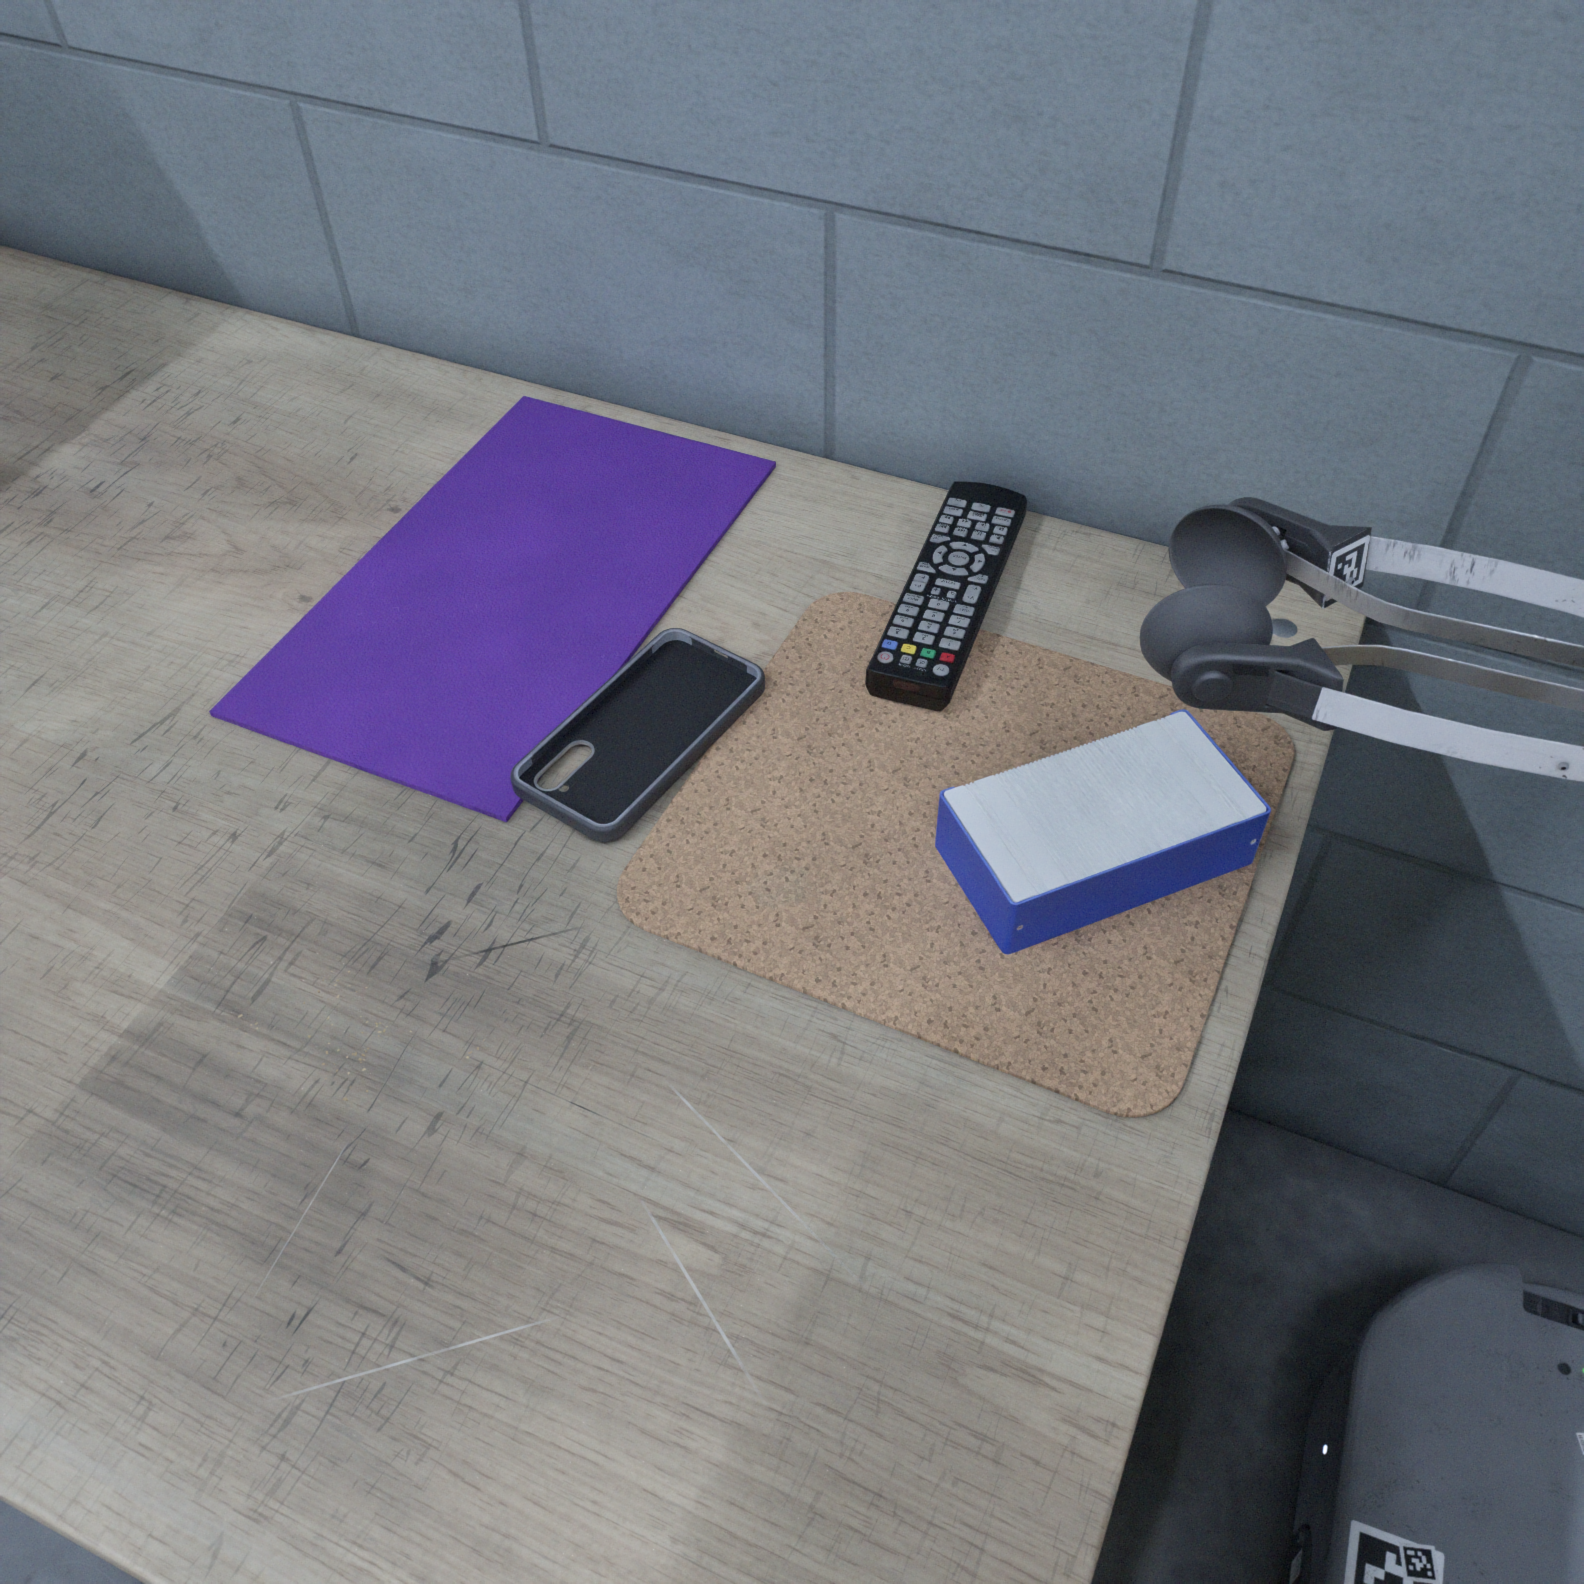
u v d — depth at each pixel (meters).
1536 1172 1.235
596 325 1.018
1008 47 0.767
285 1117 0.677
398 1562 0.551
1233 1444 1.163
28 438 1.039
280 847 0.784
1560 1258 1.261
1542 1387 1.032
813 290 0.923
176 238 1.134
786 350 0.964
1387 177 0.734
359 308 1.104
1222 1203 1.298
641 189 0.924
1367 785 1.016
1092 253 0.827
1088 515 0.955
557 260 0.992
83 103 1.075
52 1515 0.564
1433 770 0.983
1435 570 0.475
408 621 0.897
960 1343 0.603
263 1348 0.605
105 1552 0.555
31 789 0.815
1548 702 0.436
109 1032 0.709
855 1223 0.638
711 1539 0.555
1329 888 1.102
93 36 1.026
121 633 0.900
